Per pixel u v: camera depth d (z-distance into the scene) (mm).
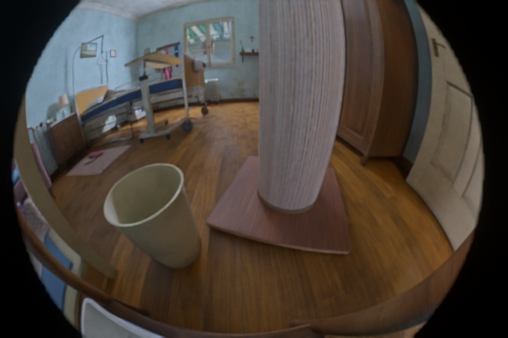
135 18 1380
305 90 276
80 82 883
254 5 1852
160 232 233
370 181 662
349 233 420
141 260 335
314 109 295
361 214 482
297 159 373
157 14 1621
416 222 347
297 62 247
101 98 1162
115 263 290
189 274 330
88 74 996
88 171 791
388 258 281
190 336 101
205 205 576
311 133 327
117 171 800
